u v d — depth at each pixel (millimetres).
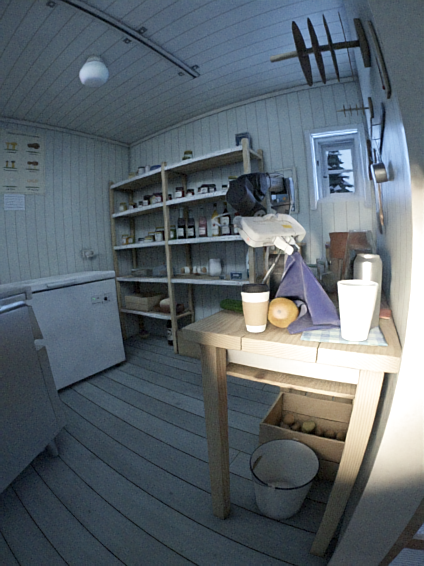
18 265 1884
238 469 1048
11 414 824
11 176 1724
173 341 2443
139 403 1635
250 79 1595
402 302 479
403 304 464
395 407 357
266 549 637
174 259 2675
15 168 1740
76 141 2193
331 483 886
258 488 767
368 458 591
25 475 914
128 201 2857
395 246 619
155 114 2093
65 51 1043
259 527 733
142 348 2629
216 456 721
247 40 1152
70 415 1459
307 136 1719
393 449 362
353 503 593
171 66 1397
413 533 387
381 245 1182
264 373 671
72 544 622
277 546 642
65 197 2198
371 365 418
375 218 1603
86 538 660
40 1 623
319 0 765
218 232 2208
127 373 2079
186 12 907
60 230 2197
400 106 273
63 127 2018
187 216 2465
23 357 941
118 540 674
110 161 2577
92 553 602
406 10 207
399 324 497
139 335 2894
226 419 721
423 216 296
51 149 1991
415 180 291
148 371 2110
